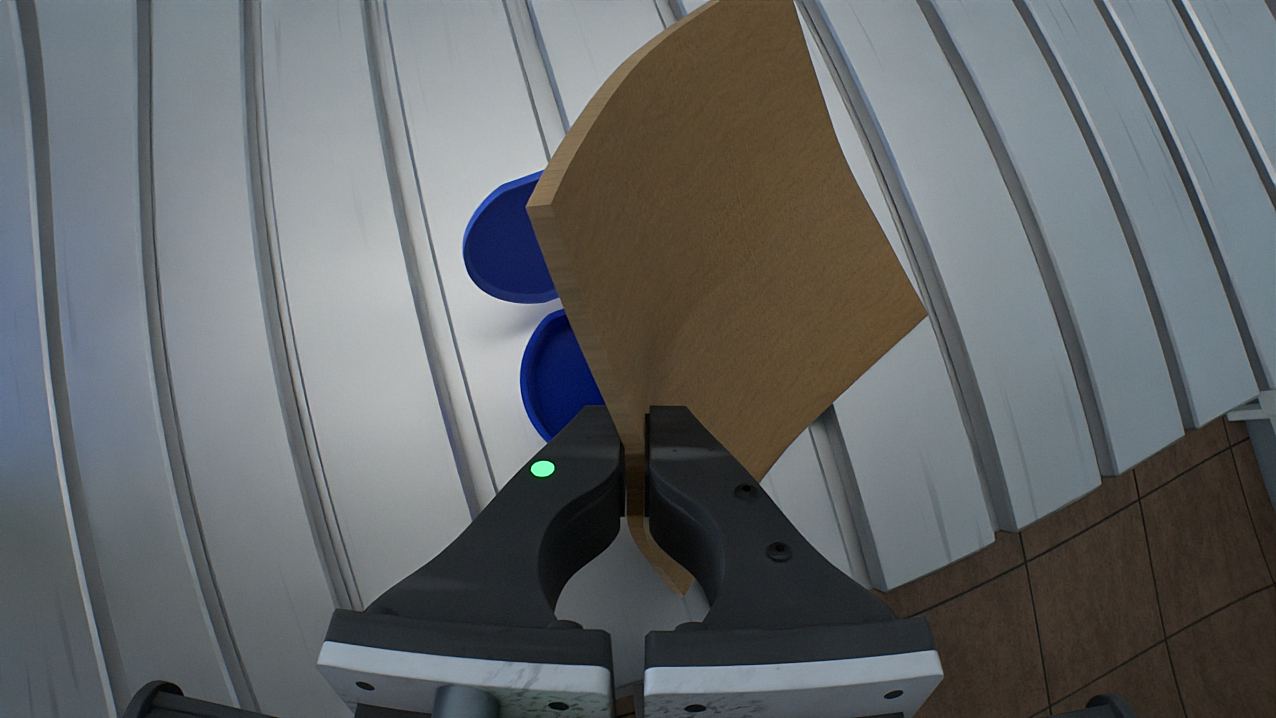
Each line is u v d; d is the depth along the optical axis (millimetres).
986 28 243
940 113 234
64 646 185
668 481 128
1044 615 967
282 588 195
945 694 941
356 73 225
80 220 210
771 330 192
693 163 154
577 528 129
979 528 210
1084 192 233
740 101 165
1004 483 214
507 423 208
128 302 207
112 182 213
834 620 99
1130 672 956
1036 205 231
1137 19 253
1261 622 982
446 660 83
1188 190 245
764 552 112
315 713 189
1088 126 242
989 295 223
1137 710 944
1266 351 228
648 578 203
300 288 211
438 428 207
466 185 219
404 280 213
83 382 201
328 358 208
